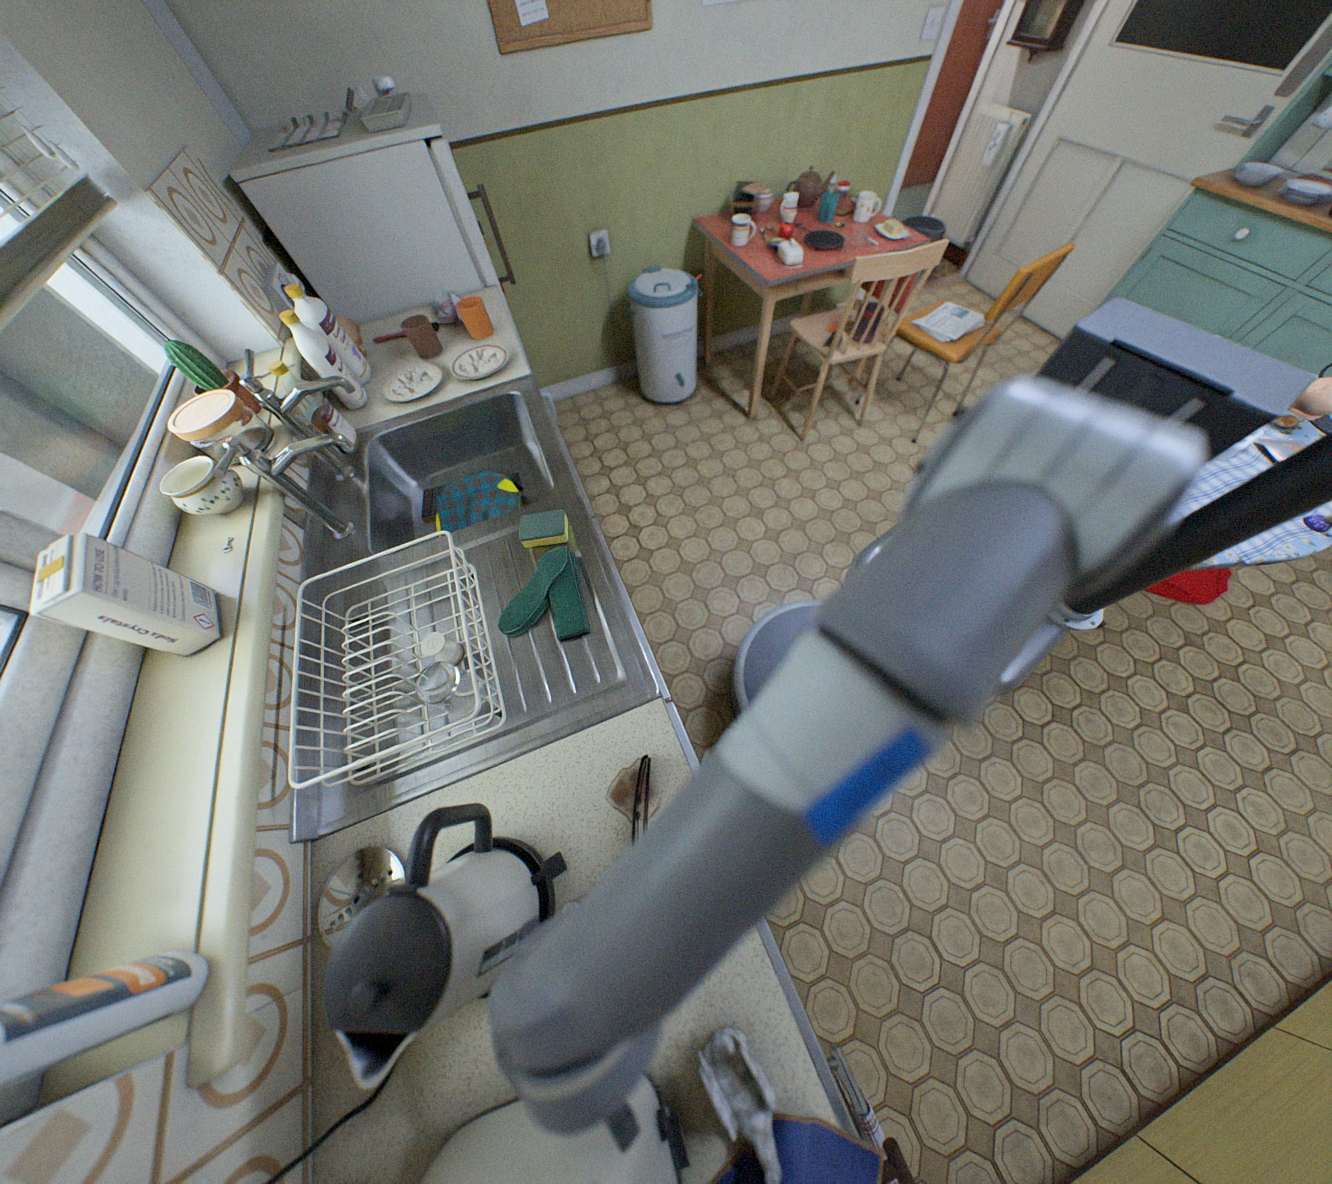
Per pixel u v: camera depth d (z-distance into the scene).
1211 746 1.338
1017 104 2.328
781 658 1.323
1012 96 2.334
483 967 0.381
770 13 1.442
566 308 2.047
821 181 1.809
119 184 0.693
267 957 0.458
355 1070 0.307
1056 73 2.128
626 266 1.990
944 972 1.110
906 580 0.168
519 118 1.432
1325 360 1.496
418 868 0.381
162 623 0.509
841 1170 0.396
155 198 0.725
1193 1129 0.831
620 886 0.201
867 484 1.990
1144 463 0.150
